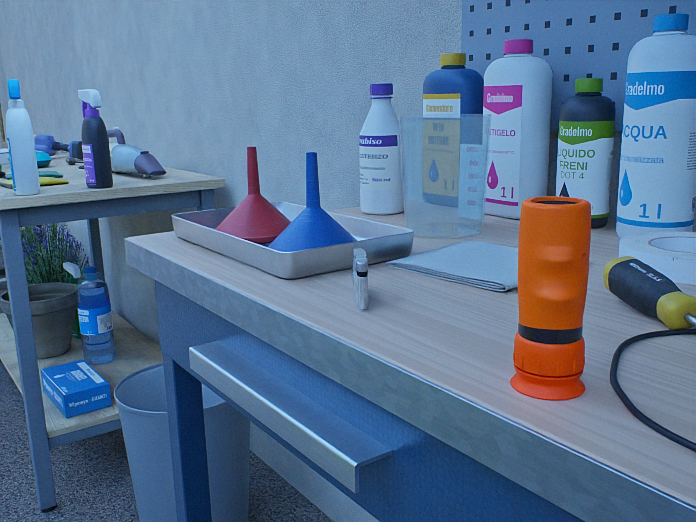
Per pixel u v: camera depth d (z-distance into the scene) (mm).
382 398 480
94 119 1727
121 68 2582
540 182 966
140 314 2851
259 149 1795
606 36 921
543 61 938
